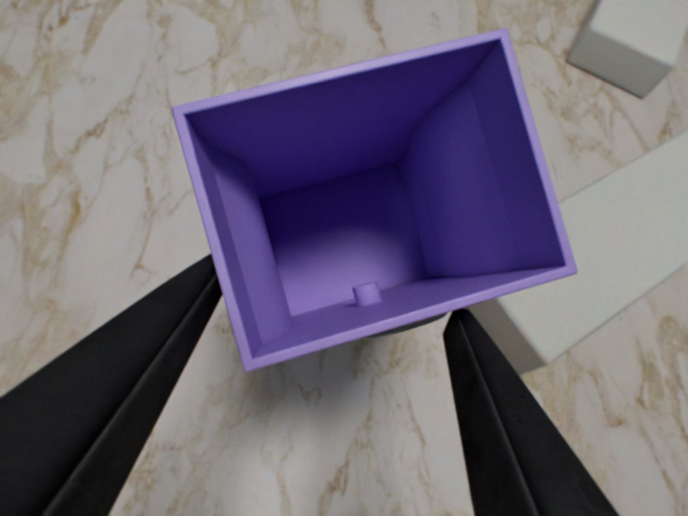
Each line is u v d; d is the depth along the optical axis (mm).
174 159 326
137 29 372
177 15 384
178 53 367
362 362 283
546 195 106
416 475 261
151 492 241
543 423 85
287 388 271
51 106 332
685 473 280
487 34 106
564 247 105
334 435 264
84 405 63
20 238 289
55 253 287
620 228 300
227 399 265
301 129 130
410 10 424
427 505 255
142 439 76
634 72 397
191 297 96
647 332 317
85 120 330
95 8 376
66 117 329
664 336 317
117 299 280
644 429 288
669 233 304
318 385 274
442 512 255
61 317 272
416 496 256
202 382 267
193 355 272
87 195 306
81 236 294
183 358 91
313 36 394
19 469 52
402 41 405
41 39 356
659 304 327
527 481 73
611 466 276
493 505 77
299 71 375
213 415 260
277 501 247
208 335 278
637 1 406
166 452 250
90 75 347
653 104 413
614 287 281
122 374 70
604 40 388
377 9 418
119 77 350
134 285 285
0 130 318
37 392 62
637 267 289
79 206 302
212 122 107
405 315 101
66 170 312
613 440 283
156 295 92
